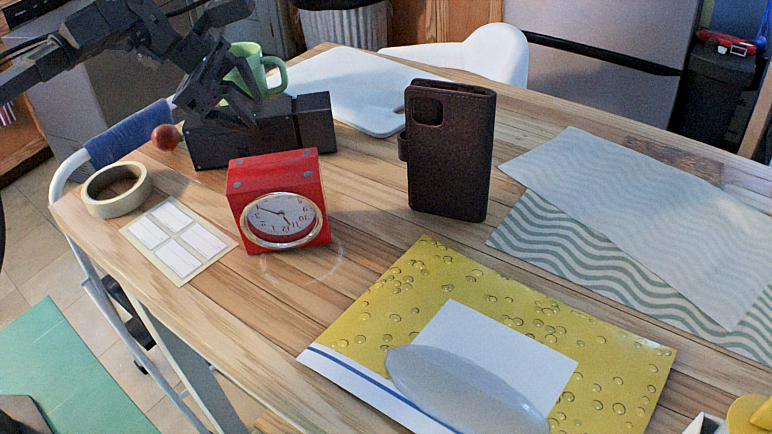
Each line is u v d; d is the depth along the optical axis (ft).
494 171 2.006
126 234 1.868
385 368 1.296
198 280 1.663
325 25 7.273
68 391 1.968
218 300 1.590
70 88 5.842
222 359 1.439
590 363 1.244
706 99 5.717
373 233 1.782
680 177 1.817
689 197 1.761
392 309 1.454
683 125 6.215
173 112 6.993
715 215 1.678
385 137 2.248
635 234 1.641
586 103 6.820
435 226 1.786
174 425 4.279
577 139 2.104
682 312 1.391
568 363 1.250
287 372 1.371
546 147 2.100
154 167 2.221
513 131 2.223
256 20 10.213
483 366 1.266
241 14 1.728
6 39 5.818
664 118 6.182
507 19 6.823
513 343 1.313
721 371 1.219
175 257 1.748
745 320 1.331
